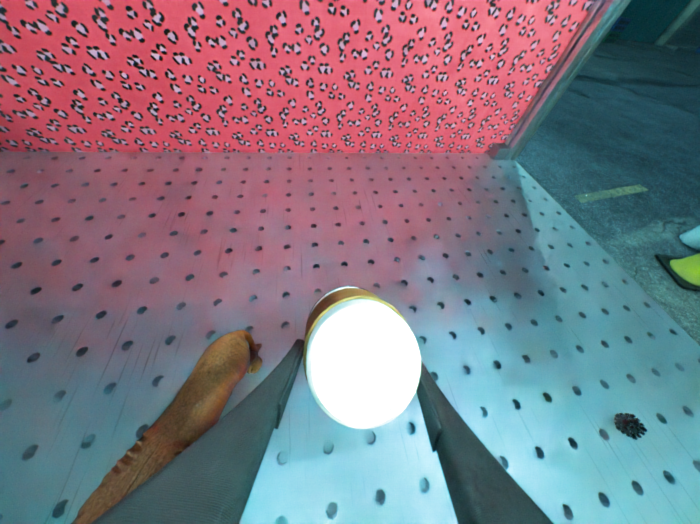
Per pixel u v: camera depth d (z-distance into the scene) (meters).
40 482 0.222
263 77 0.465
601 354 0.357
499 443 0.276
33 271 0.345
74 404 0.258
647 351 0.367
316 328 0.089
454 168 0.649
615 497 0.257
